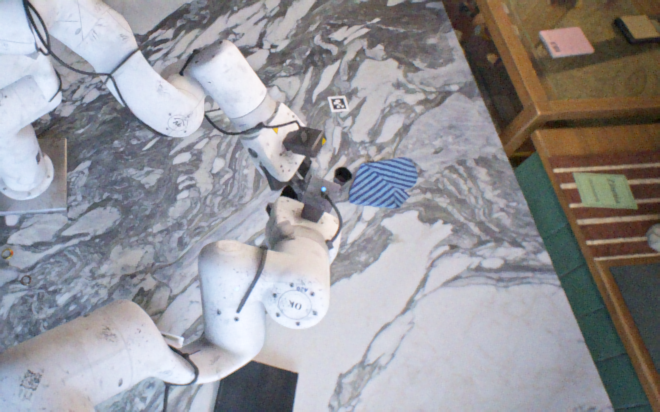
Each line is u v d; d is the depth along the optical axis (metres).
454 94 1.542
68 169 1.389
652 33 1.508
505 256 1.323
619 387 1.223
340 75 1.559
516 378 1.192
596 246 1.253
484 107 1.525
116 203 1.350
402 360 1.201
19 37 0.799
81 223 1.322
